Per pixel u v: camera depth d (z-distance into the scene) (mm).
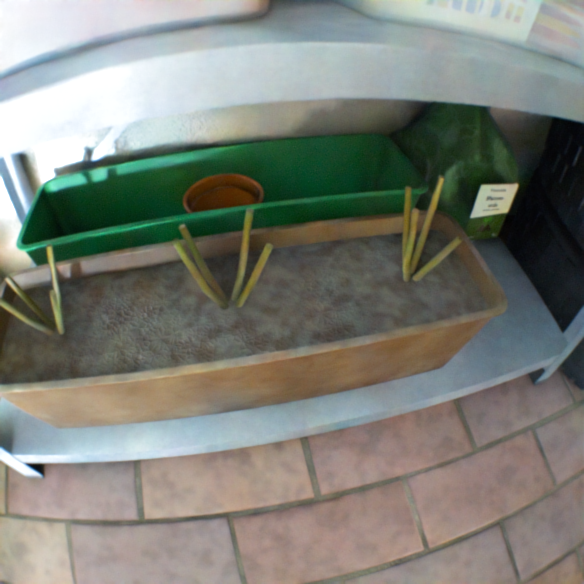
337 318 419
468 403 594
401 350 426
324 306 429
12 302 427
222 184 634
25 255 725
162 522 468
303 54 157
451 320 393
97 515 459
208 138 650
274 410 487
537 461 513
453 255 491
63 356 377
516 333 563
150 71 148
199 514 480
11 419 446
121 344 391
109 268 458
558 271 570
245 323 413
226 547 449
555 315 589
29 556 389
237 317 418
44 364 368
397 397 498
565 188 524
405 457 539
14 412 454
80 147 598
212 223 520
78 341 391
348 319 418
